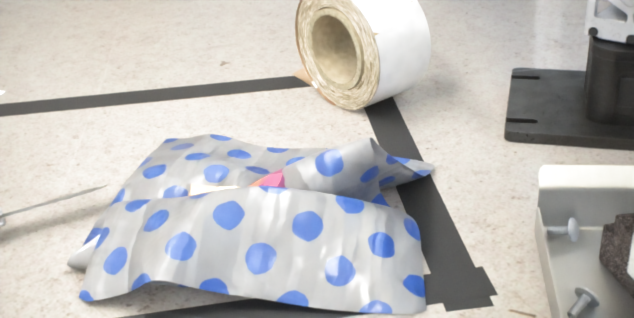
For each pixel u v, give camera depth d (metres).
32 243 0.573
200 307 0.503
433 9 0.939
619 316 0.474
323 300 0.490
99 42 0.905
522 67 0.786
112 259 0.514
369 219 0.520
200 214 0.507
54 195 0.628
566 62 0.791
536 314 0.482
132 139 0.701
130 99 0.771
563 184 0.540
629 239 0.454
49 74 0.834
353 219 0.515
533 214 0.571
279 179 0.530
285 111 0.732
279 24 0.924
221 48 0.870
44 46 0.903
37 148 0.696
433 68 0.796
